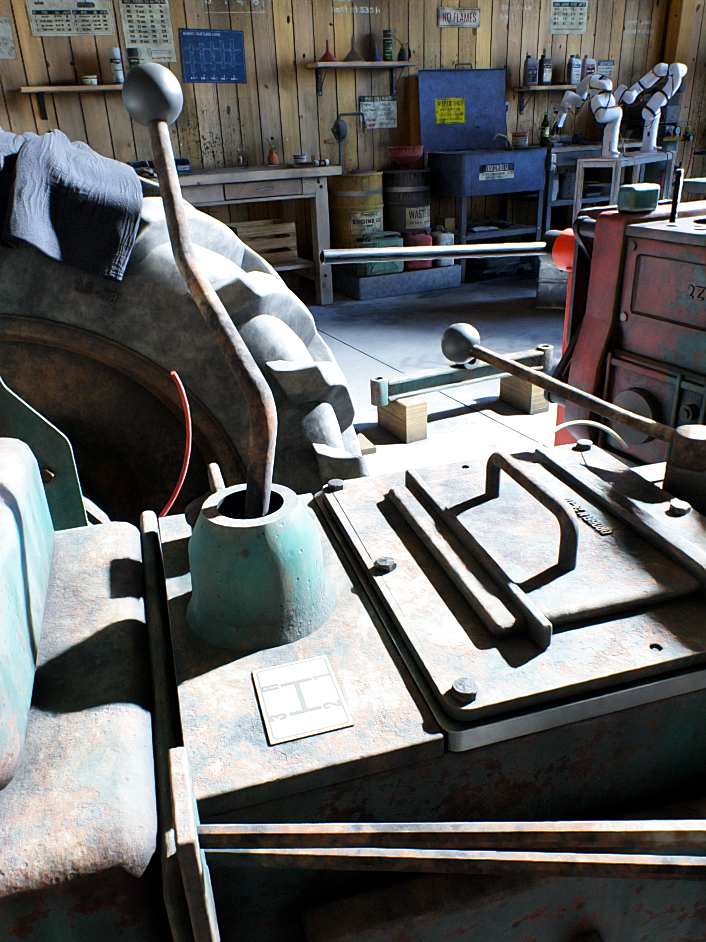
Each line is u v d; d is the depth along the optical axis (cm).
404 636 45.0
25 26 426.8
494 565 47.8
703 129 675.1
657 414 104.7
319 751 37.6
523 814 42.6
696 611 45.3
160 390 102.4
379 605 48.8
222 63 479.0
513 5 551.6
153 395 112.8
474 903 39.1
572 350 122.4
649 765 44.1
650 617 45.0
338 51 508.4
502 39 557.7
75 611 49.5
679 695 42.3
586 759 42.2
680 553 48.2
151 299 94.0
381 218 521.6
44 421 86.7
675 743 43.9
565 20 574.2
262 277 98.3
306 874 39.5
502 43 558.9
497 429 286.9
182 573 53.3
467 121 559.6
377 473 255.1
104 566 54.6
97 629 47.6
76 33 438.6
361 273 502.6
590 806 44.1
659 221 106.1
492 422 293.7
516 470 52.6
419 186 520.6
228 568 43.8
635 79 623.1
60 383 108.6
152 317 95.3
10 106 437.9
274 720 39.5
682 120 660.8
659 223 104.2
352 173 502.3
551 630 42.2
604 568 48.1
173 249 48.9
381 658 43.9
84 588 52.0
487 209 606.7
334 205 518.3
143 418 114.0
